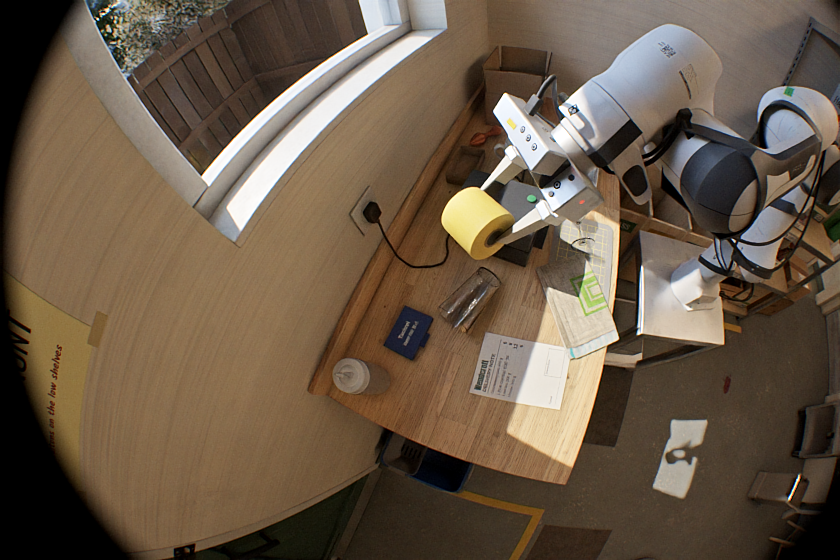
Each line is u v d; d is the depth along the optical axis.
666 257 0.779
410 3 0.592
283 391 0.429
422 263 0.722
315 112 0.434
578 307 0.611
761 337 1.104
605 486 0.922
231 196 0.342
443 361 0.588
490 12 0.872
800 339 0.941
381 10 0.586
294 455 0.465
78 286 0.076
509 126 0.228
